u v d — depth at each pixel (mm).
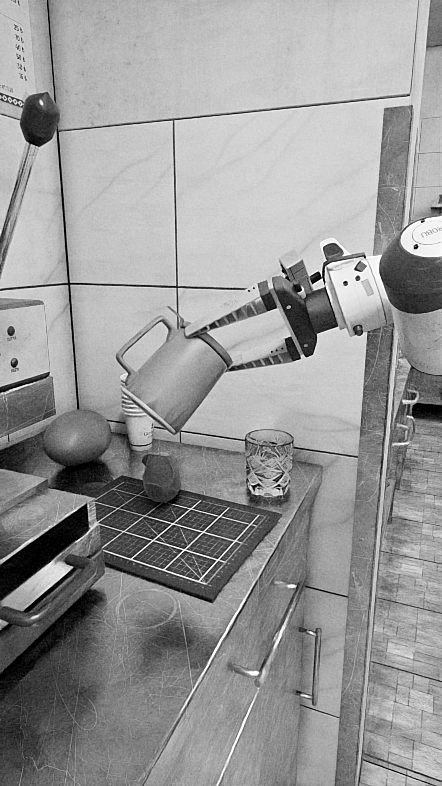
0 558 464
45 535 612
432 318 505
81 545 564
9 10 902
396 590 2029
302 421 987
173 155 962
